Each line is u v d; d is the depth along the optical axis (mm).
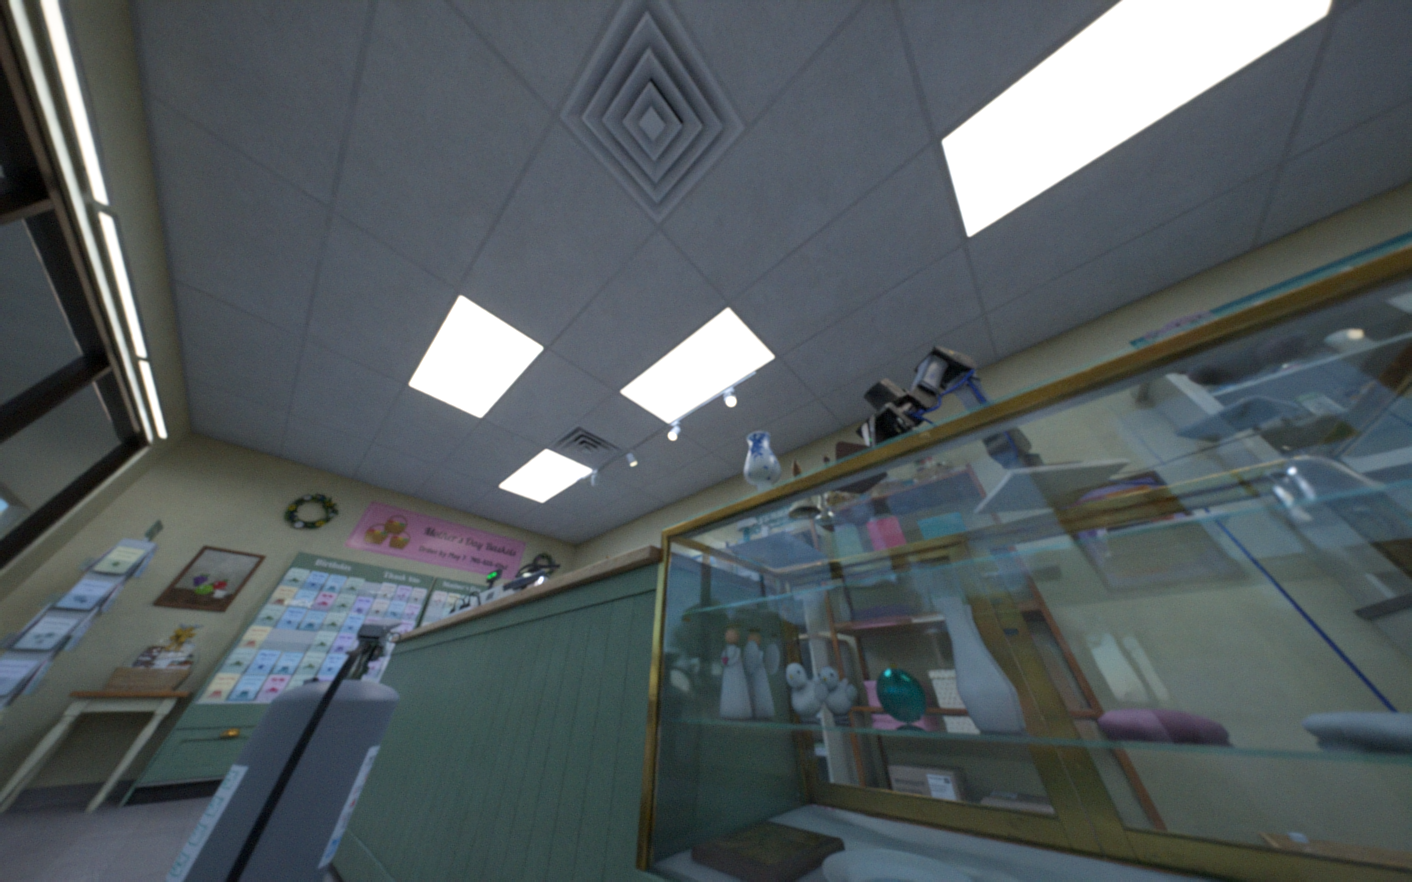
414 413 3145
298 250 1994
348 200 1792
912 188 1748
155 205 1797
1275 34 1339
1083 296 2219
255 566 3314
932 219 1862
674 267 2071
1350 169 1683
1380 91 1466
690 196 1777
